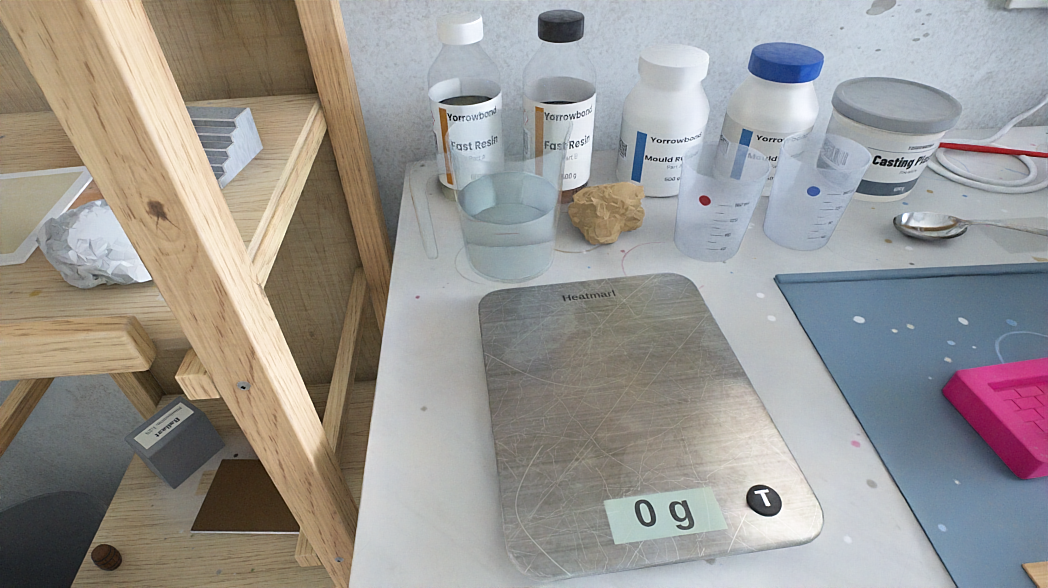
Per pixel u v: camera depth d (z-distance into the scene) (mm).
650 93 503
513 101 611
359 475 730
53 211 401
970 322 414
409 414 370
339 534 422
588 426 337
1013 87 638
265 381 301
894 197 535
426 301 453
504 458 323
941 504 310
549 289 432
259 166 445
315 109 537
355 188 607
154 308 322
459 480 333
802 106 495
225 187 422
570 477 312
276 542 666
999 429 328
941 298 434
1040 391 351
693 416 340
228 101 547
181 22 512
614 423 338
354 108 549
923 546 295
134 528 684
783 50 500
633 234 512
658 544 283
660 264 479
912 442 340
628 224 492
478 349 412
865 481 324
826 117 649
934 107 500
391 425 364
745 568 290
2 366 286
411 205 561
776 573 288
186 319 268
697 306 412
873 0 565
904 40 594
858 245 490
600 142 651
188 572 643
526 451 326
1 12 176
